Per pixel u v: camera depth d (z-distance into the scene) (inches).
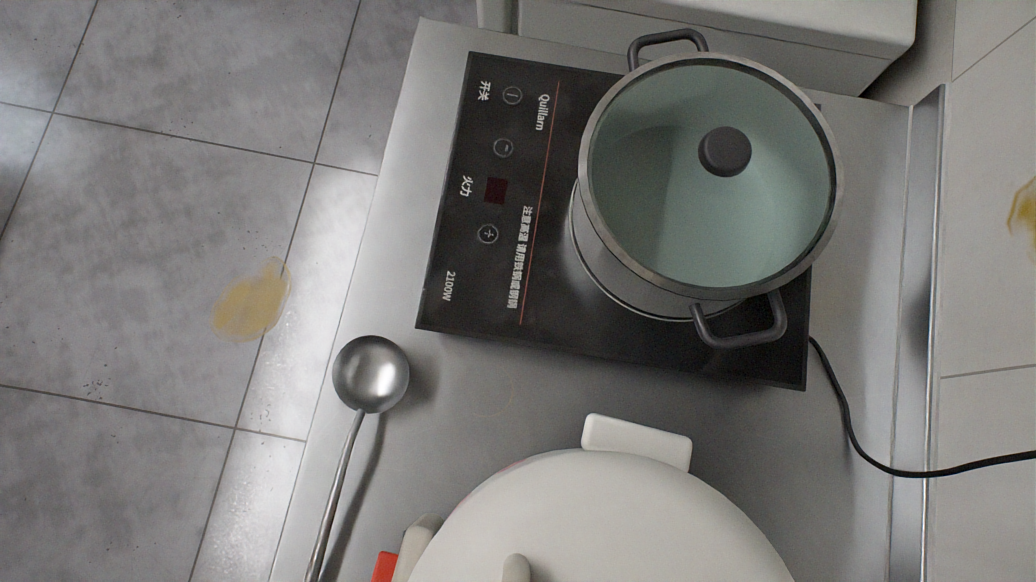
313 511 24.21
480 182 25.61
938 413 23.68
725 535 16.30
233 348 56.68
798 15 27.80
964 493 21.72
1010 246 21.76
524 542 15.98
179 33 63.63
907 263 26.81
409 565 19.21
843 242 27.30
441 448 24.86
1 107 61.25
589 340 24.25
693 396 25.61
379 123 62.07
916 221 26.75
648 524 16.16
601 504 16.28
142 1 64.31
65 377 55.72
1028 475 19.38
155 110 61.67
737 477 24.95
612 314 24.51
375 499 24.37
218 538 53.10
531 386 25.50
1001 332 21.41
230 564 52.68
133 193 59.70
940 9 29.55
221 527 53.30
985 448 21.16
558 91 26.65
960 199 24.85
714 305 22.12
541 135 26.17
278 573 23.69
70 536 52.86
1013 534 19.57
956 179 25.33
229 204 59.72
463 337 25.88
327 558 23.85
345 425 24.96
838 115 28.67
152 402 55.43
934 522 22.79
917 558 22.81
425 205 27.14
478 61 26.85
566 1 29.20
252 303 57.62
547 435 25.08
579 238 24.18
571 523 16.11
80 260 58.10
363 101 62.55
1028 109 22.27
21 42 62.85
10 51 62.59
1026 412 19.83
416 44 28.88
